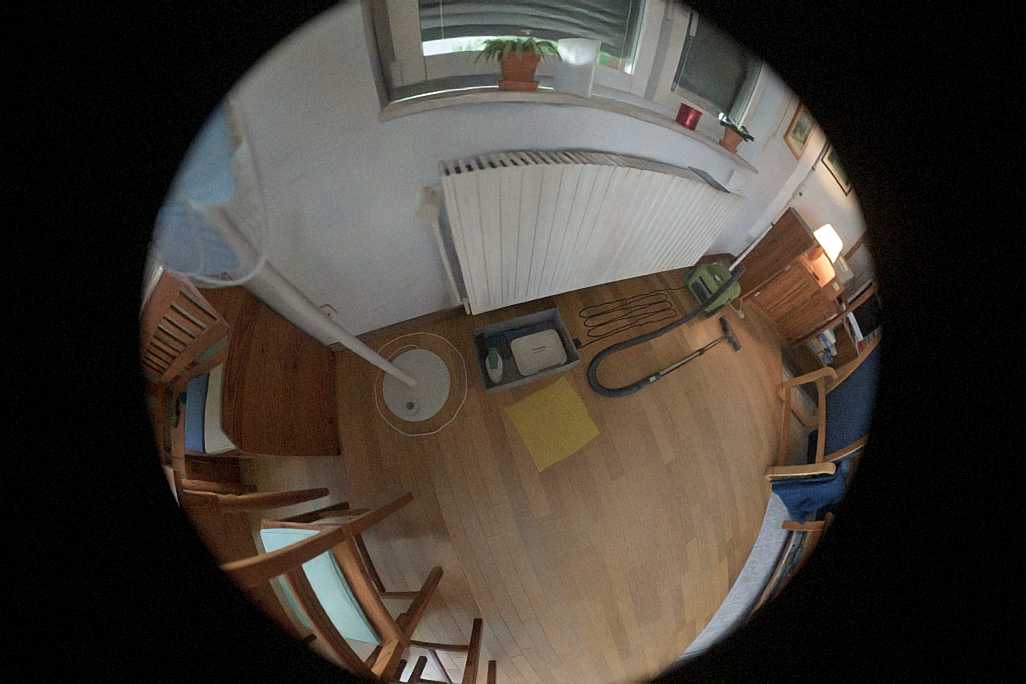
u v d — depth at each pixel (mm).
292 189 306
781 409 794
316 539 209
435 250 683
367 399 855
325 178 335
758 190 668
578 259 746
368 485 690
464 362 949
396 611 409
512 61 225
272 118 140
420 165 419
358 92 208
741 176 475
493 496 712
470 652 241
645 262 891
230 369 313
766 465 651
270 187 263
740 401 851
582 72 261
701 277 996
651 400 880
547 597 500
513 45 194
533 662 283
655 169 464
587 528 647
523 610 468
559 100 301
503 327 957
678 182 488
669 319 1075
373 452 756
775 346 1016
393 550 571
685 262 1020
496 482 738
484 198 446
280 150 212
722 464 710
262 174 224
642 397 887
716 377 921
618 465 761
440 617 426
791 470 436
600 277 902
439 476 737
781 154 375
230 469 487
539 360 924
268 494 344
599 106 317
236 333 356
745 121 350
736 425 792
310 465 685
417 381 864
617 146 481
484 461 773
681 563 503
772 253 849
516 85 271
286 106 141
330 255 524
